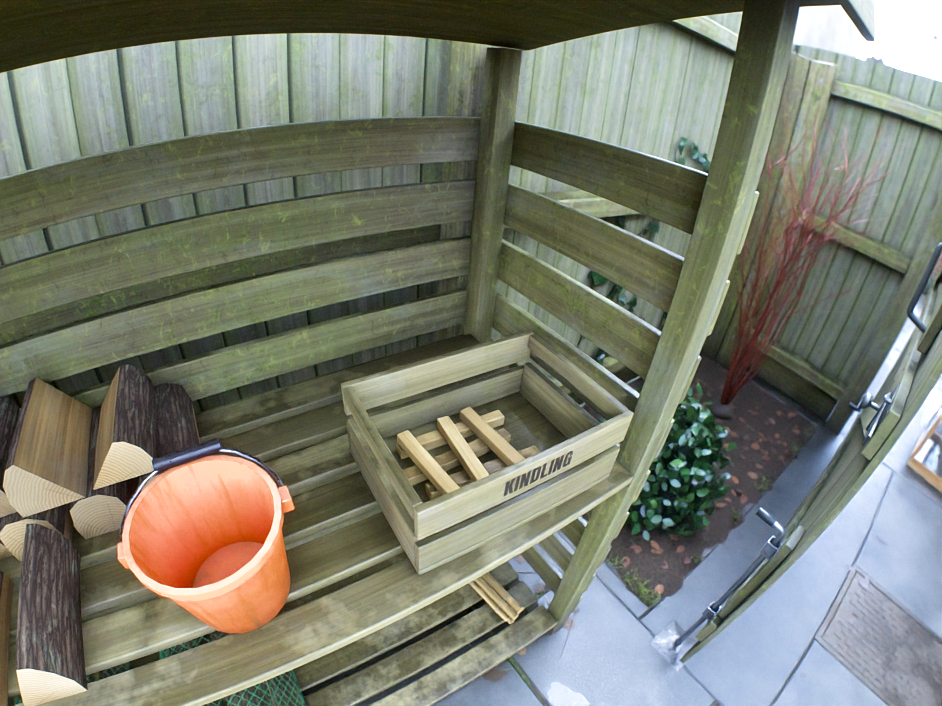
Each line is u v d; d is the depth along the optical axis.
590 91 1.150
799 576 1.301
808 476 1.718
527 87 1.037
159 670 0.395
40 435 0.478
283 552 0.478
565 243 0.805
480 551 0.603
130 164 0.523
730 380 1.963
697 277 0.547
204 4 0.377
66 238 0.632
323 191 0.903
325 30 0.568
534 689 1.030
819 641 1.085
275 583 0.455
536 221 0.853
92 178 0.497
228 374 0.799
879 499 1.590
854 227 1.696
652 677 1.048
